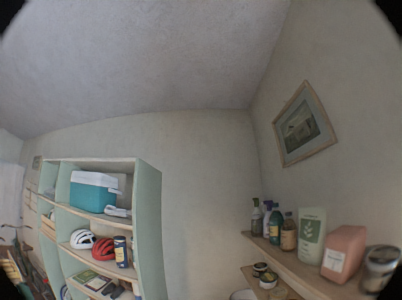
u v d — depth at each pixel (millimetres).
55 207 473
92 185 618
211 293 608
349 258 85
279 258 328
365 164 166
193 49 613
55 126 1106
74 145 1084
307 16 217
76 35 318
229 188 925
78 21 246
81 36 342
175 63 703
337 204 259
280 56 523
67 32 265
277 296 271
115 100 955
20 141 1089
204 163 997
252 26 446
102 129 1138
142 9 336
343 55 166
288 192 585
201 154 1023
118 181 936
